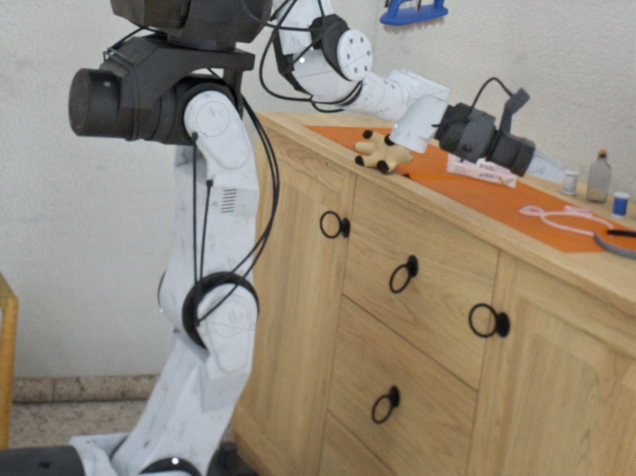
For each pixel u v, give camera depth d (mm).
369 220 2374
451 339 2064
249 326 2092
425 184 2270
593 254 1867
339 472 2396
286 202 2743
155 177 3164
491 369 1945
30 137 3025
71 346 3121
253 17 1822
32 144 3029
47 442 2865
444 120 2050
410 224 2227
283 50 1879
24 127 3016
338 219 2459
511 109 2043
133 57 2022
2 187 3009
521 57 2706
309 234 2620
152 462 2086
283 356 2691
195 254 2021
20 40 2991
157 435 2104
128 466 2109
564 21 2570
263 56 1820
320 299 2549
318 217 2586
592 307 1726
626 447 1625
